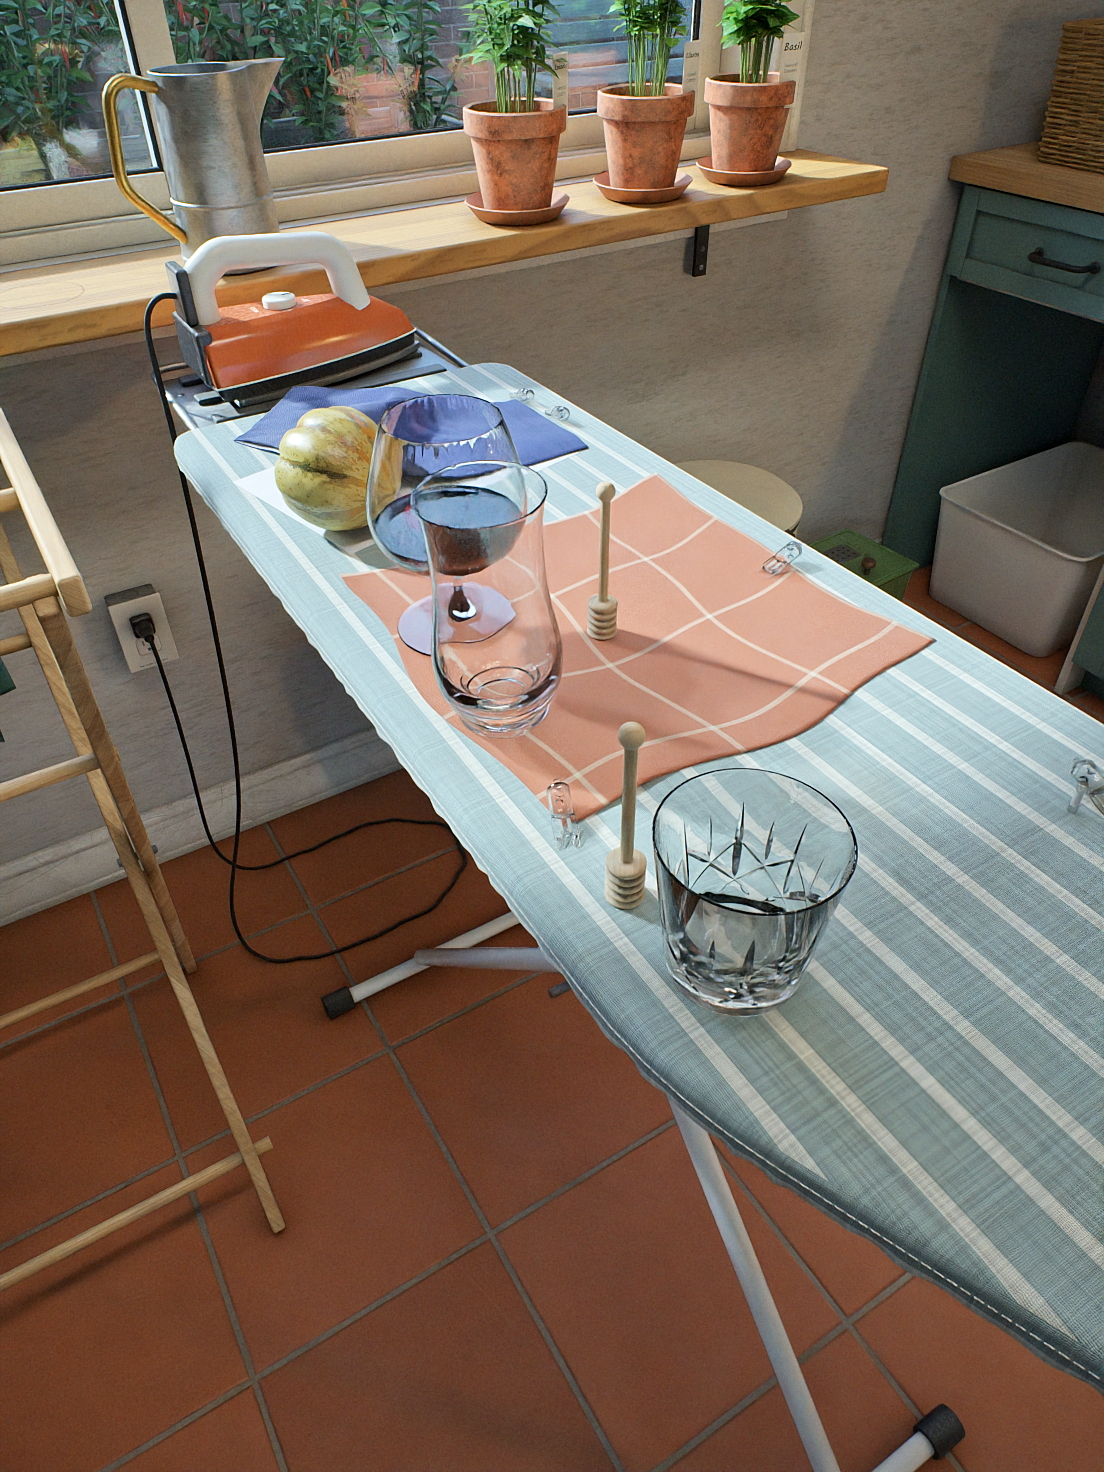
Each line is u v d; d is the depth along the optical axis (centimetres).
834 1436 106.5
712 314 171.5
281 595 74.5
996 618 217.4
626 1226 123.8
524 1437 107.0
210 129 103.5
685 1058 43.0
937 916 48.7
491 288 147.7
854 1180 38.8
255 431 94.5
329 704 174.7
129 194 104.8
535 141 120.8
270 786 176.1
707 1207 125.4
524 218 125.3
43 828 158.4
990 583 214.9
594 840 53.1
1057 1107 41.0
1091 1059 42.6
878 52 160.1
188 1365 112.9
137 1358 113.6
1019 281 178.2
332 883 168.1
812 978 46.0
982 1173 38.9
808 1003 45.0
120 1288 119.4
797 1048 43.3
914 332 200.2
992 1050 43.0
